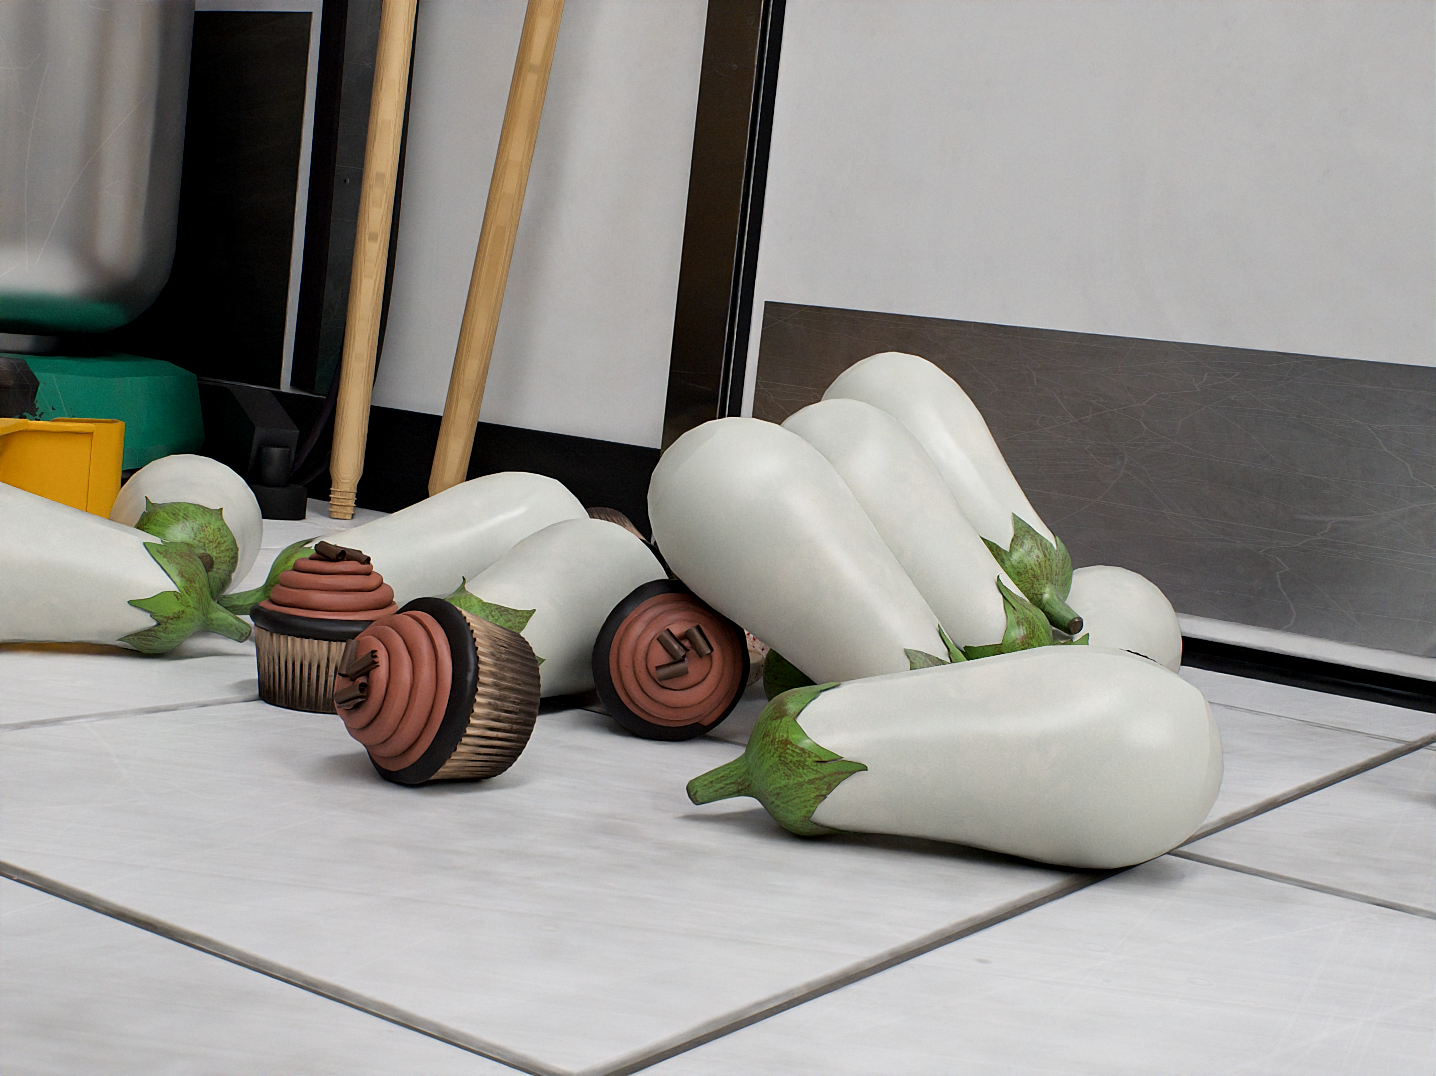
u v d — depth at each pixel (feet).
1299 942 2.061
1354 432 3.773
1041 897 2.113
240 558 3.232
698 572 2.606
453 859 2.018
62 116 4.285
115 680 2.702
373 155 4.797
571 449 4.781
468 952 1.734
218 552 3.044
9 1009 1.490
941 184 4.239
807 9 4.407
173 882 1.842
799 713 2.213
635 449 4.678
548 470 4.821
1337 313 3.789
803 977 1.768
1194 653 4.071
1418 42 3.693
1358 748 3.241
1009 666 2.214
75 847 1.918
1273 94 3.844
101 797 2.107
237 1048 1.463
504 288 4.604
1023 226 4.138
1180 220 3.953
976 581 2.730
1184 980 1.886
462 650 2.250
